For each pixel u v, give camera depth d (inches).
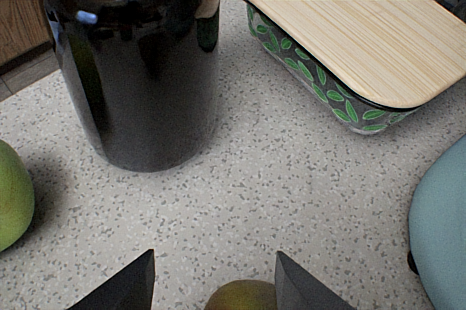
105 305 3.31
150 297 4.41
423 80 10.74
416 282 10.24
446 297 8.98
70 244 10.22
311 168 12.24
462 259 9.24
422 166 12.58
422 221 10.16
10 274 9.55
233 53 15.12
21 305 9.12
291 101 13.84
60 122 12.61
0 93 60.30
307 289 3.78
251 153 12.41
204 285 9.89
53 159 11.76
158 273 9.98
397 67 10.96
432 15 12.85
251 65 14.78
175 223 10.85
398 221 11.33
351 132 13.21
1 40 54.95
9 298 9.18
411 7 12.99
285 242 10.74
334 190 11.82
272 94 13.97
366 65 10.89
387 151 12.84
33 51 64.54
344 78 10.61
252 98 13.79
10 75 62.81
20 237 10.19
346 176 12.15
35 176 11.35
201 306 9.57
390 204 11.66
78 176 11.48
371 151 12.80
